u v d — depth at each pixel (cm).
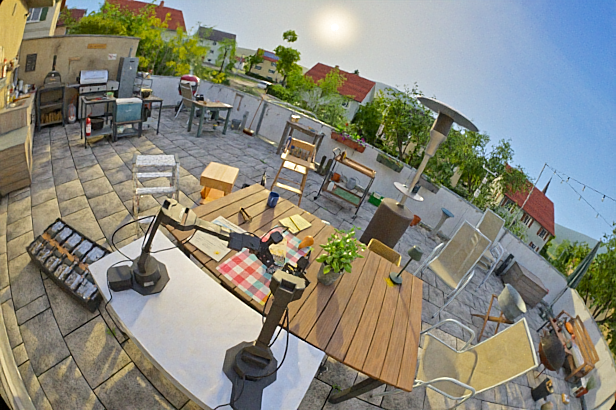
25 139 93.7
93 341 74.7
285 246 127.3
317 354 78.4
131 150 285.2
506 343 92.9
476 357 108.0
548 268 314.0
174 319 67.7
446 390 94.4
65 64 201.1
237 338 73.1
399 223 242.1
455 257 245.4
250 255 116.1
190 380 50.4
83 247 112.8
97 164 217.8
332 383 124.3
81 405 34.0
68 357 52.2
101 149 249.5
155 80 462.6
